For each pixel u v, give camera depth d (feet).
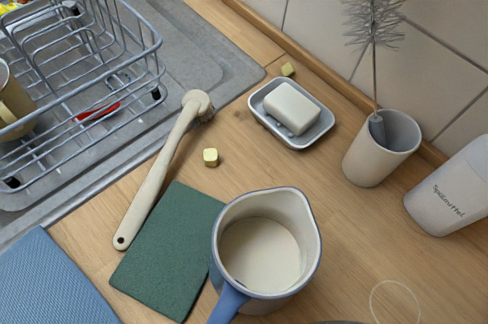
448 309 1.284
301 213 0.955
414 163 1.583
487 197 1.087
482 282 1.338
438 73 1.335
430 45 1.292
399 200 1.490
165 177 1.491
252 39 1.923
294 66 1.840
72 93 1.186
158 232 1.344
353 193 1.496
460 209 1.202
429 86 1.397
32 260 1.271
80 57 1.817
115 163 1.504
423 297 1.301
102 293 1.255
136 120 1.642
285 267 1.074
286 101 1.556
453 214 1.242
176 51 1.871
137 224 1.336
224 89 1.731
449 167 1.179
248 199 0.948
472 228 1.443
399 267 1.351
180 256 1.303
